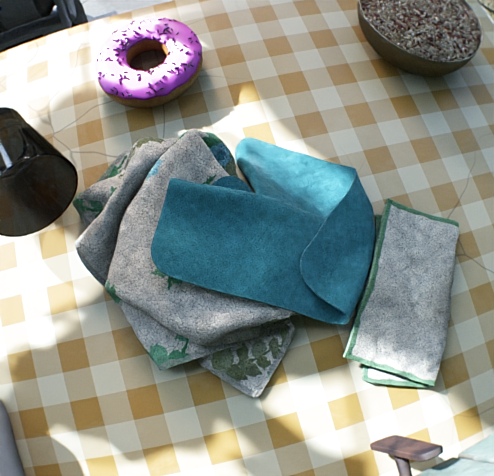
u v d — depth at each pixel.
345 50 0.480
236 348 0.384
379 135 0.448
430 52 0.427
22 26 0.748
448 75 0.473
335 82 0.466
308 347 0.389
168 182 0.383
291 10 0.498
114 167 0.431
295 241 0.380
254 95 0.461
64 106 0.460
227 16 0.494
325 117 0.453
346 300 0.374
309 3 0.502
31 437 0.363
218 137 0.406
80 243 0.390
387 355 0.375
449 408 0.370
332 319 0.382
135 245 0.374
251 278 0.368
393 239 0.405
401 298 0.387
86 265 0.389
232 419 0.371
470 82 0.471
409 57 0.428
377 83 0.467
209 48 0.480
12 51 0.487
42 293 0.402
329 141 0.445
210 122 0.451
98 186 0.404
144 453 0.362
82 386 0.378
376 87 0.465
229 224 0.378
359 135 0.448
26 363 0.383
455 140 0.448
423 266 0.400
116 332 0.392
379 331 0.380
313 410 0.373
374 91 0.464
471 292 0.401
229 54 0.477
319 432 0.367
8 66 0.480
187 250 0.368
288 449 0.363
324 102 0.459
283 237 0.378
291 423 0.370
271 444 0.365
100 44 0.485
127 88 0.427
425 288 0.393
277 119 0.452
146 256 0.372
